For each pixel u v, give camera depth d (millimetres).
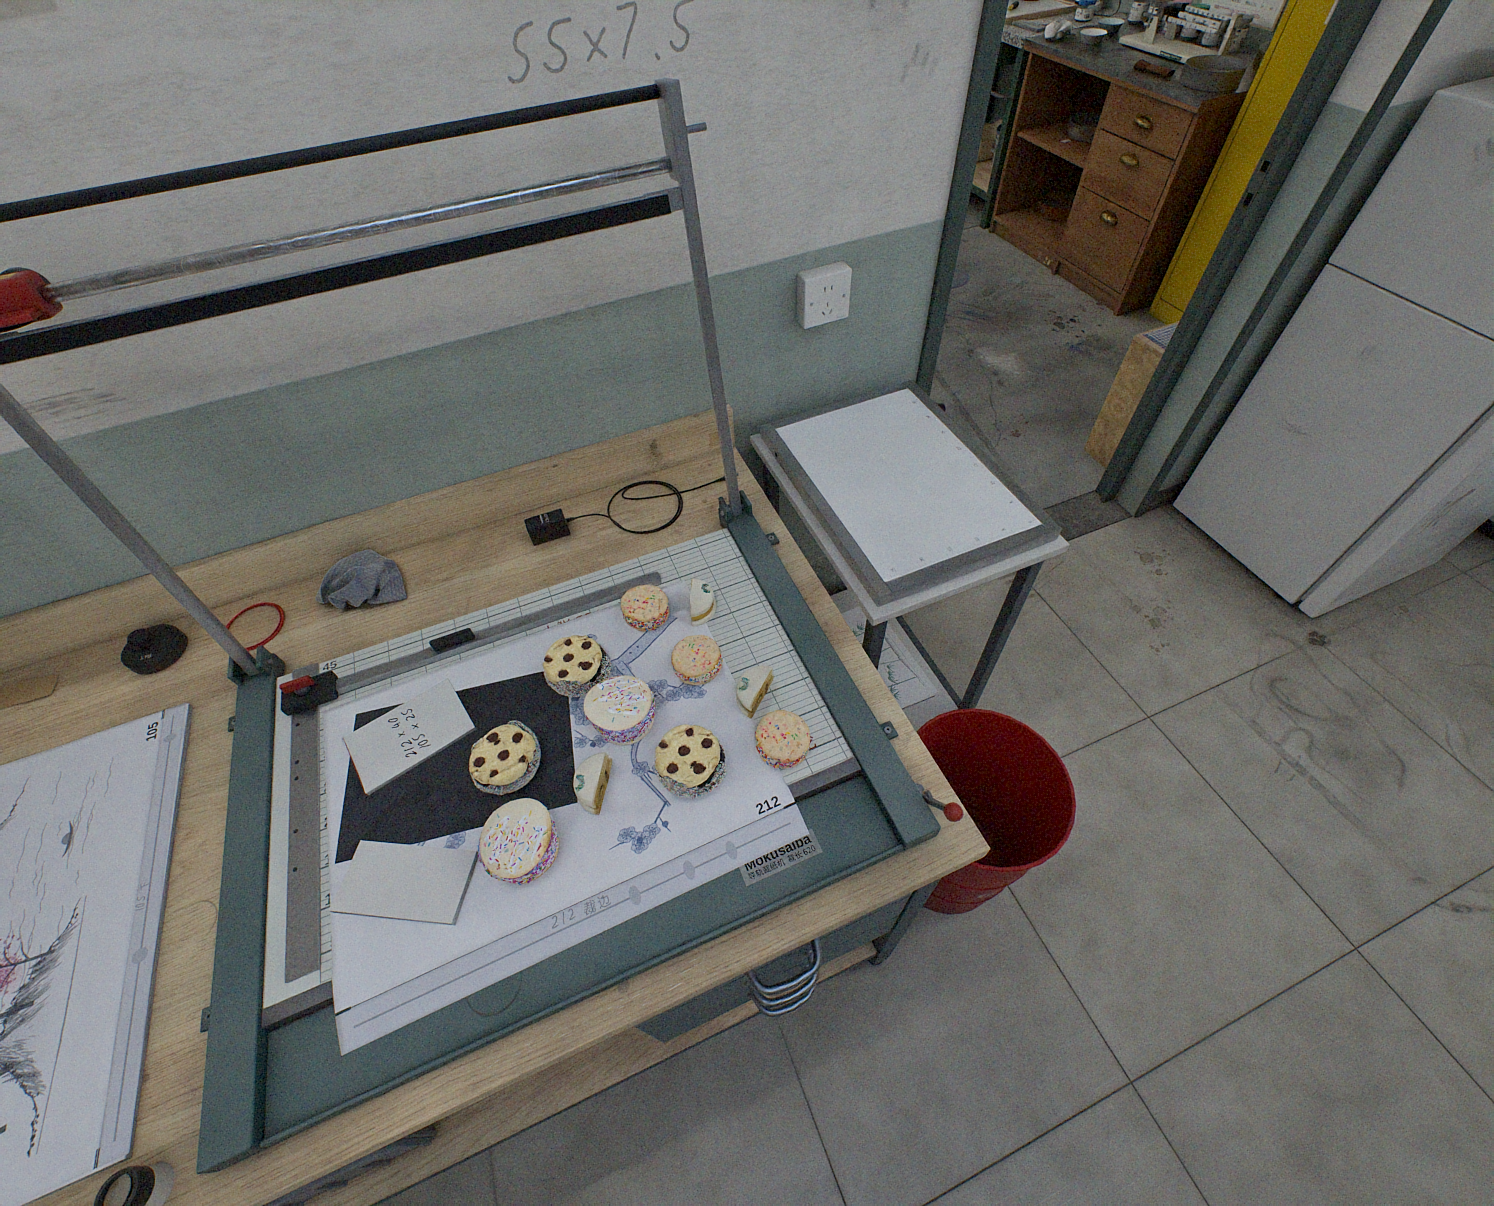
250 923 763
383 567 1089
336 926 764
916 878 786
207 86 683
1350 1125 1245
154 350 829
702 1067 1349
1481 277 1334
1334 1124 1247
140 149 697
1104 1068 1316
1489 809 1585
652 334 1075
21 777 915
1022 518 1069
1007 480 1124
